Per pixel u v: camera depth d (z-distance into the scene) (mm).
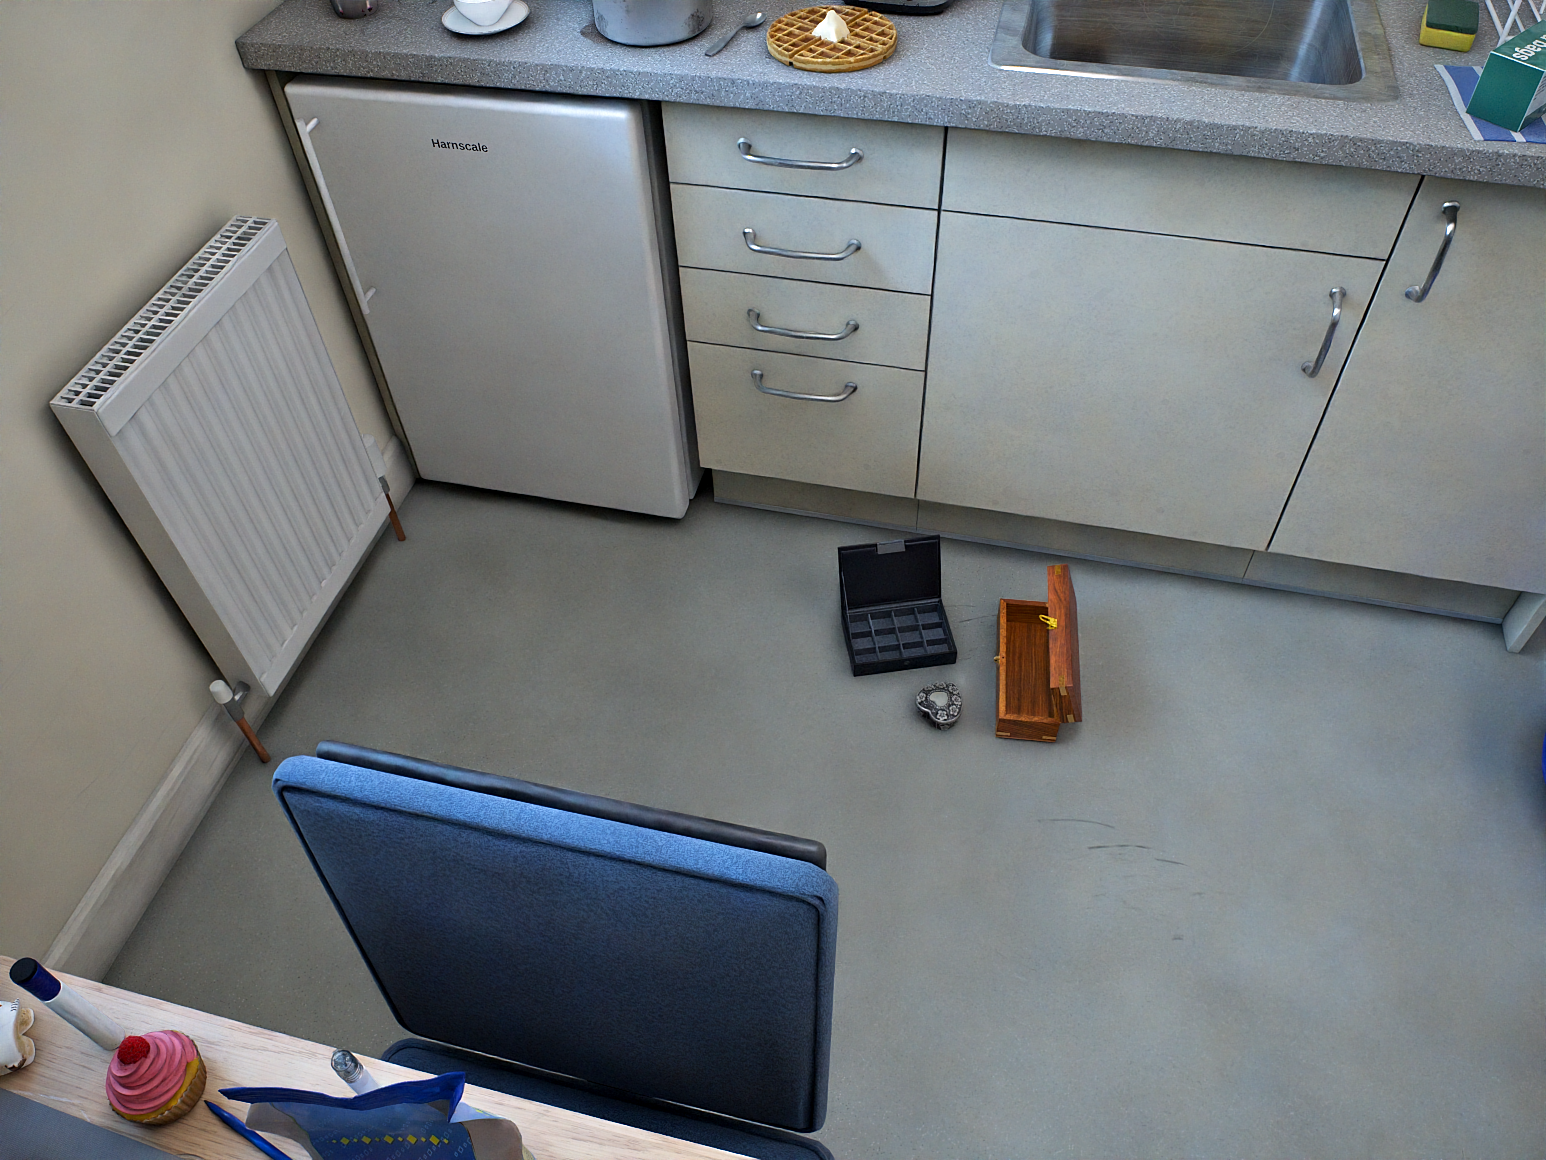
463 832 813
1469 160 1348
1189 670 1970
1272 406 1722
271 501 1744
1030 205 1576
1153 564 2115
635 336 1869
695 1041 947
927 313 1748
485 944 915
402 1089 570
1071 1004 1599
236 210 1701
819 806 1818
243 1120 821
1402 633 2008
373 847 848
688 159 1649
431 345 1993
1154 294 1631
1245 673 1962
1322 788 1810
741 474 2200
